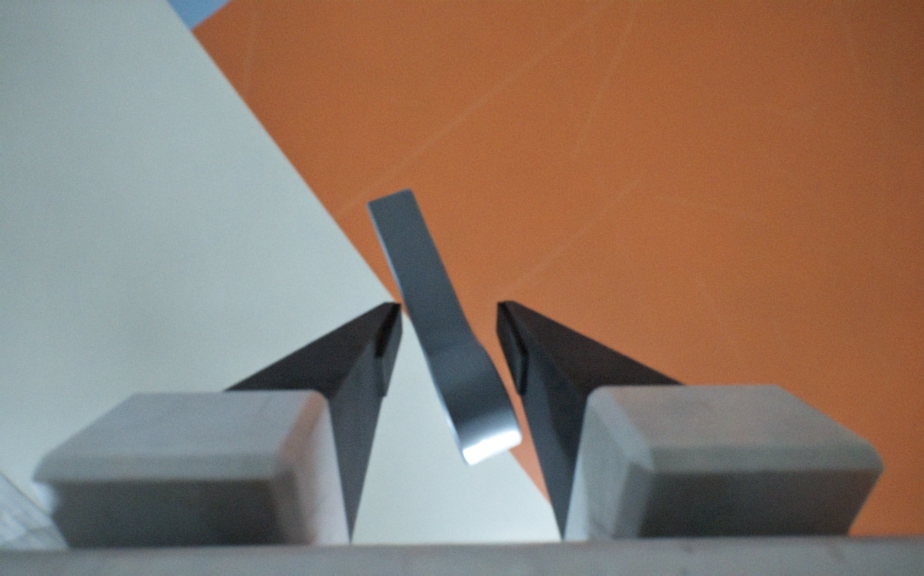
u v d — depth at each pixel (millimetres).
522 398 76
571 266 201
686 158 197
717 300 211
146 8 166
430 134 184
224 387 195
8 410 187
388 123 182
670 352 213
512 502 219
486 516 219
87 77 168
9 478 192
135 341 187
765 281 212
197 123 175
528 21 180
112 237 179
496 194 192
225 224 183
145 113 172
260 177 181
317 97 178
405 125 183
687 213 202
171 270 184
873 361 226
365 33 175
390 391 203
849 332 221
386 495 212
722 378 219
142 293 184
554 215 196
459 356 83
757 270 210
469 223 193
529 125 188
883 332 223
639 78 189
